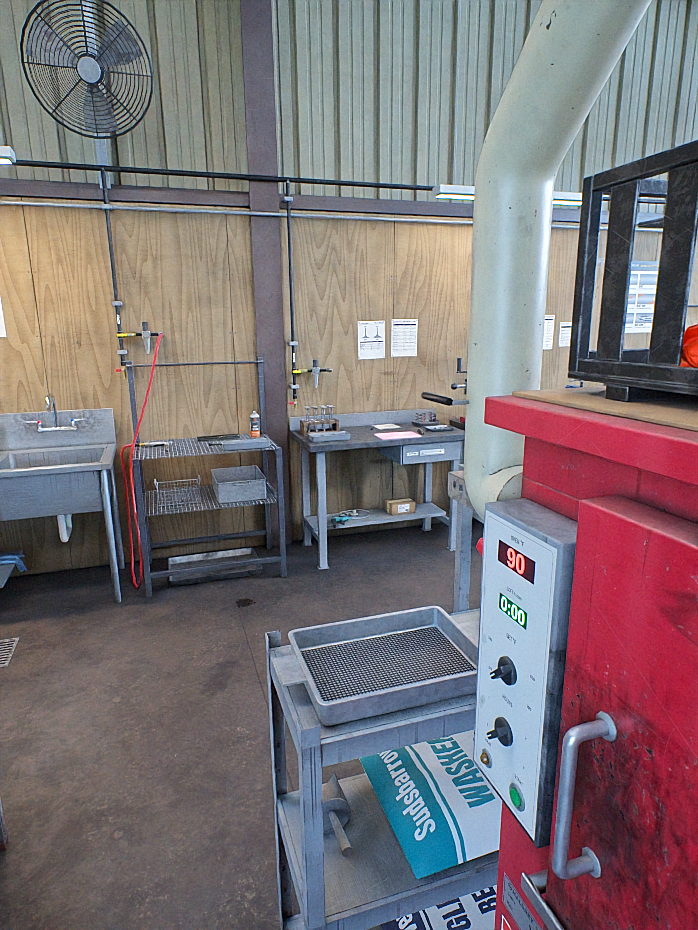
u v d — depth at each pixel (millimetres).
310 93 4111
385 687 1230
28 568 4058
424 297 4500
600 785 720
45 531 4037
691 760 586
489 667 928
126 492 3949
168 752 2382
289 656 1266
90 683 2846
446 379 4717
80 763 2330
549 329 4905
